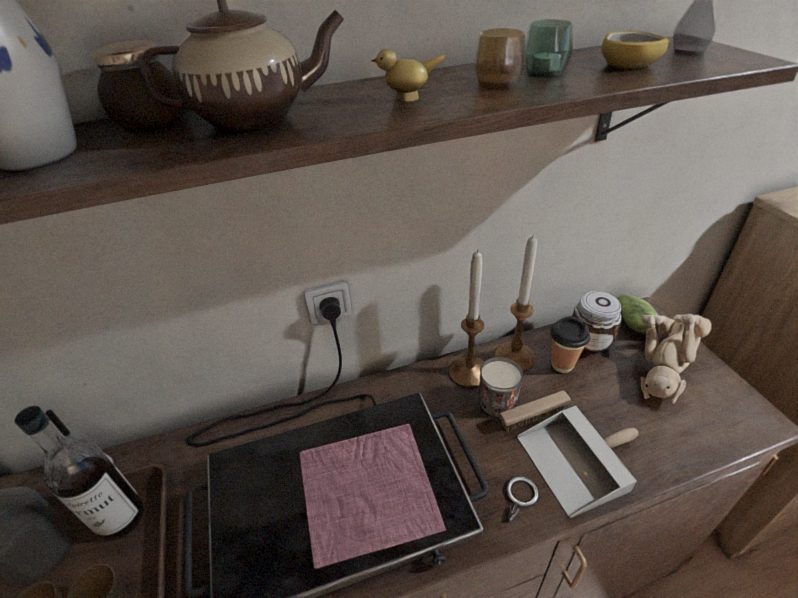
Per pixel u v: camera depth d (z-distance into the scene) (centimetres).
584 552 91.9
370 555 73.2
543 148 87.0
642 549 104.9
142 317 82.0
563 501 82.0
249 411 100.7
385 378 105.8
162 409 96.1
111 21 56.3
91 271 74.2
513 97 59.3
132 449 94.8
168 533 81.3
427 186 84.2
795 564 146.3
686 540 113.4
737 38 85.6
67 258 71.8
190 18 58.7
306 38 64.2
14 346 77.6
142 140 54.8
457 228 91.9
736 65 66.0
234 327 89.5
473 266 86.3
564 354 99.3
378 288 94.8
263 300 87.9
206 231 76.3
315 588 70.4
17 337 76.8
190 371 92.5
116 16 56.2
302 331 95.3
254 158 49.9
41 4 53.3
